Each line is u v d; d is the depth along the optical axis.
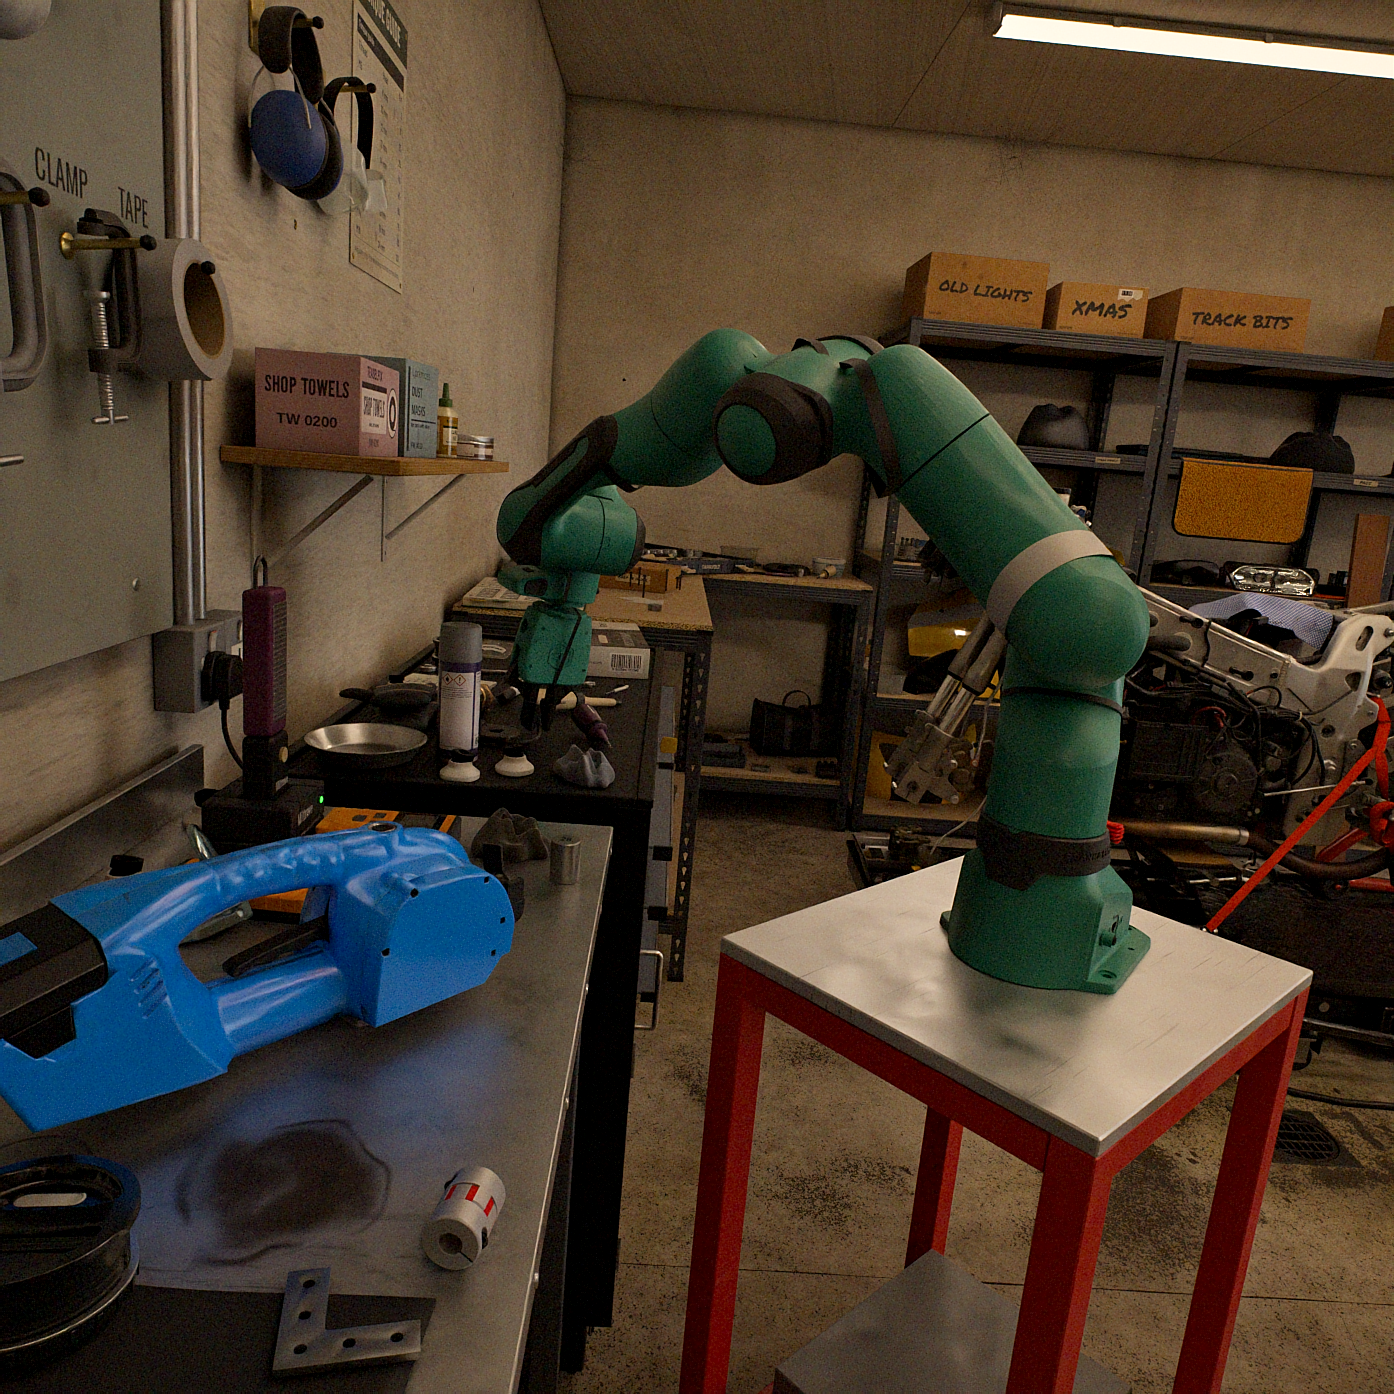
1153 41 2.871
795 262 3.999
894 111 3.739
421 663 1.929
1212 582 3.800
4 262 0.730
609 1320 1.386
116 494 0.900
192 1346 0.458
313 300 1.430
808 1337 1.571
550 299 3.845
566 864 0.987
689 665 3.668
